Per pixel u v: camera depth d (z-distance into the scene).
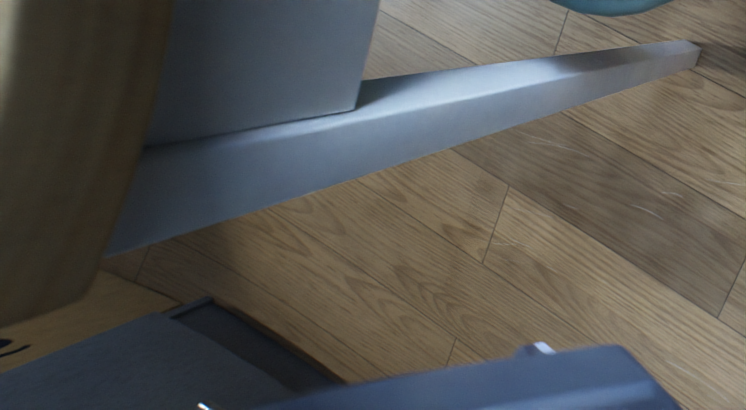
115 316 1.460
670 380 1.064
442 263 1.225
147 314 1.397
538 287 1.144
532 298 1.153
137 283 1.534
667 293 1.041
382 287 1.296
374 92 0.406
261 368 1.372
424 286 1.252
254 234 1.409
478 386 0.108
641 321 1.069
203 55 0.288
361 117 0.372
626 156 1.032
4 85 0.237
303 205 1.345
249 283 1.435
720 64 0.942
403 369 1.306
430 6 1.139
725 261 0.990
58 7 0.233
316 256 1.354
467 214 1.182
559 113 1.069
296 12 0.312
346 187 1.292
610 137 1.038
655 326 1.060
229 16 0.288
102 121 0.256
